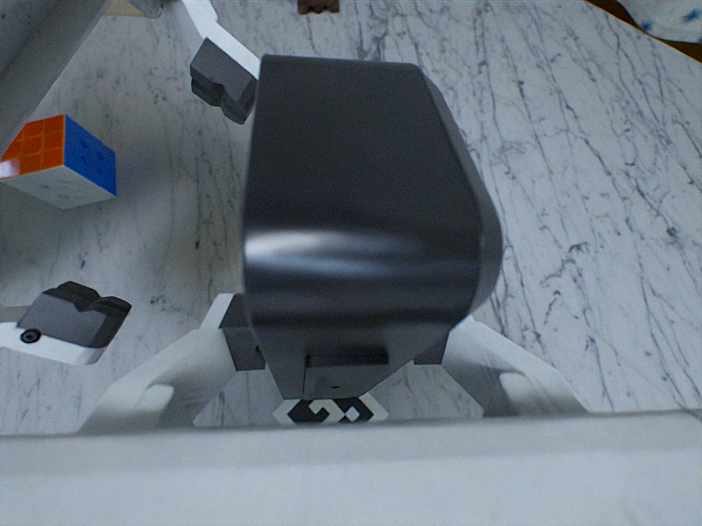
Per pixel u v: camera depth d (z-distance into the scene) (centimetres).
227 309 8.2
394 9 34.9
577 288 25.0
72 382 24.7
